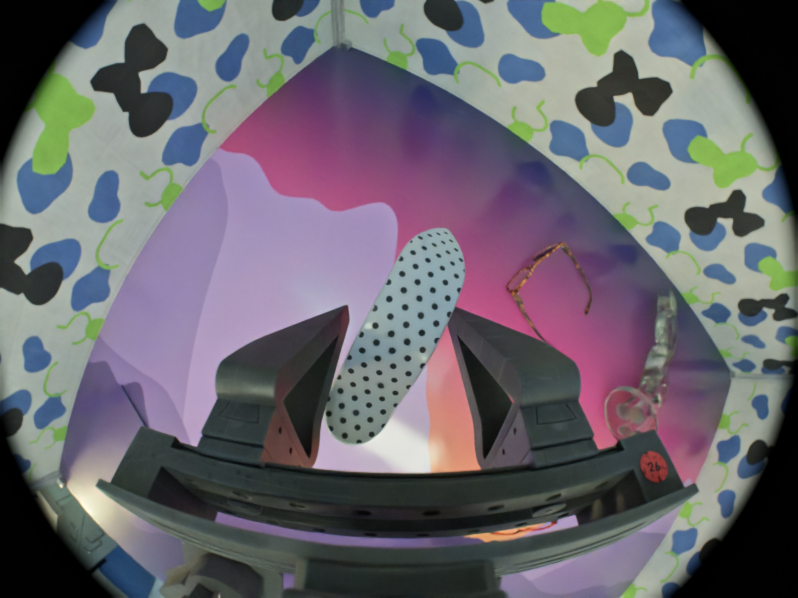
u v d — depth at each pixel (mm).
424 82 499
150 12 159
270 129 457
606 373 451
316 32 427
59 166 181
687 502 423
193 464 55
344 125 469
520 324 447
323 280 430
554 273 465
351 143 464
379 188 457
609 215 498
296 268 428
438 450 410
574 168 477
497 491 52
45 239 205
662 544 401
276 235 432
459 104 498
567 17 236
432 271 128
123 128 244
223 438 61
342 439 123
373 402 131
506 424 77
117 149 255
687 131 244
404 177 463
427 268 128
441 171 471
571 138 423
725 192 254
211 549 51
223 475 54
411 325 122
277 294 421
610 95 300
